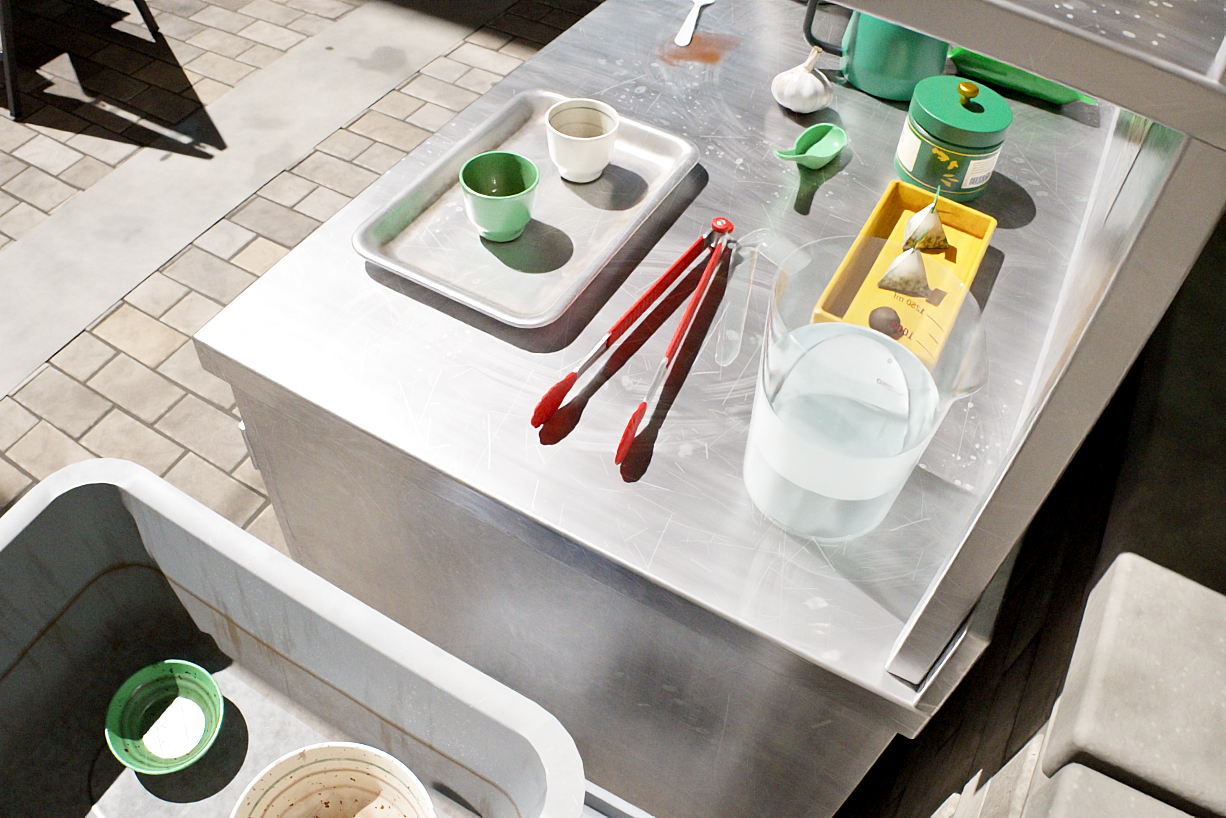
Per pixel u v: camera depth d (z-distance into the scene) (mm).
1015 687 607
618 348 775
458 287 805
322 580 513
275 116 2446
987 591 537
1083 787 343
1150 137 557
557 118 893
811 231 886
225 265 2079
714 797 873
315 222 2187
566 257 838
